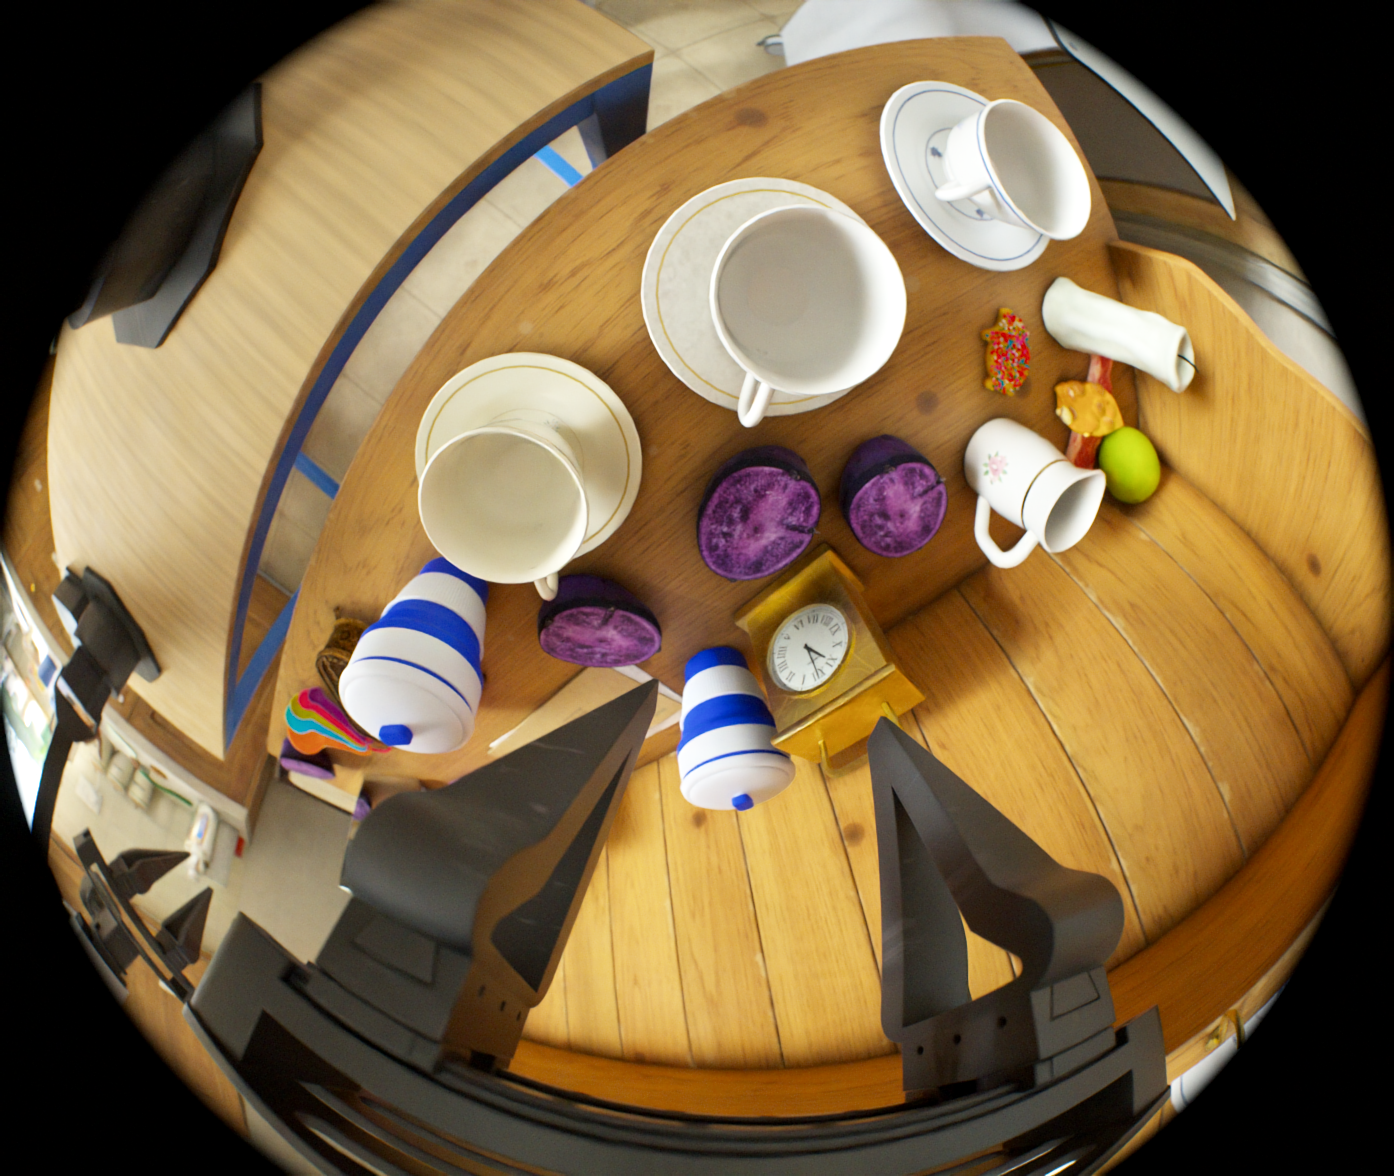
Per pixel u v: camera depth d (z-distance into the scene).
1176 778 0.146
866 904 0.262
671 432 0.243
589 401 0.210
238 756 0.739
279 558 1.096
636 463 0.236
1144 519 0.236
